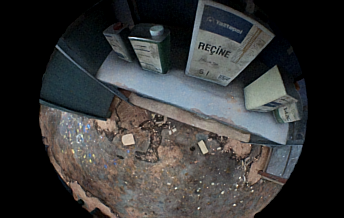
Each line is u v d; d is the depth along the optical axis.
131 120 0.912
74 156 0.793
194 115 0.783
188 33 0.427
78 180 0.706
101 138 0.868
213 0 0.087
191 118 0.778
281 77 0.148
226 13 0.101
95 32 0.351
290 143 0.262
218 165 0.821
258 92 0.265
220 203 0.703
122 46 0.283
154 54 0.262
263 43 0.120
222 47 0.193
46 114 0.903
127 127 0.898
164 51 0.252
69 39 0.203
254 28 0.100
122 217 0.620
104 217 0.551
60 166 0.704
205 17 0.128
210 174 0.802
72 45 0.247
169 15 0.402
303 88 0.261
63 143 0.816
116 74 0.374
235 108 0.344
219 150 0.853
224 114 0.339
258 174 0.748
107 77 0.372
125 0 0.282
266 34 0.094
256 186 0.715
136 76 0.370
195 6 0.301
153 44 0.220
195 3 0.281
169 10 0.364
